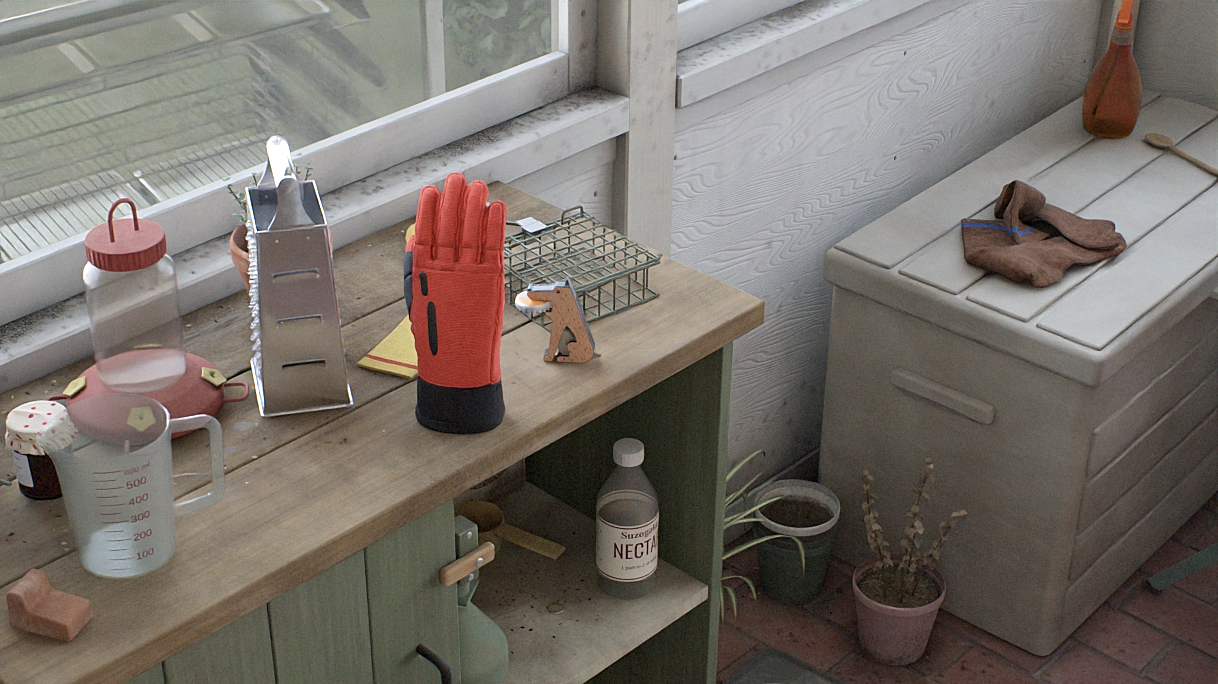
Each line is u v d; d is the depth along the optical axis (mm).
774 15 2535
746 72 2447
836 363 2712
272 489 1635
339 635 1641
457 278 1662
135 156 1902
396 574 1668
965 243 2620
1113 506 2644
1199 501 2965
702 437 2031
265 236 1647
